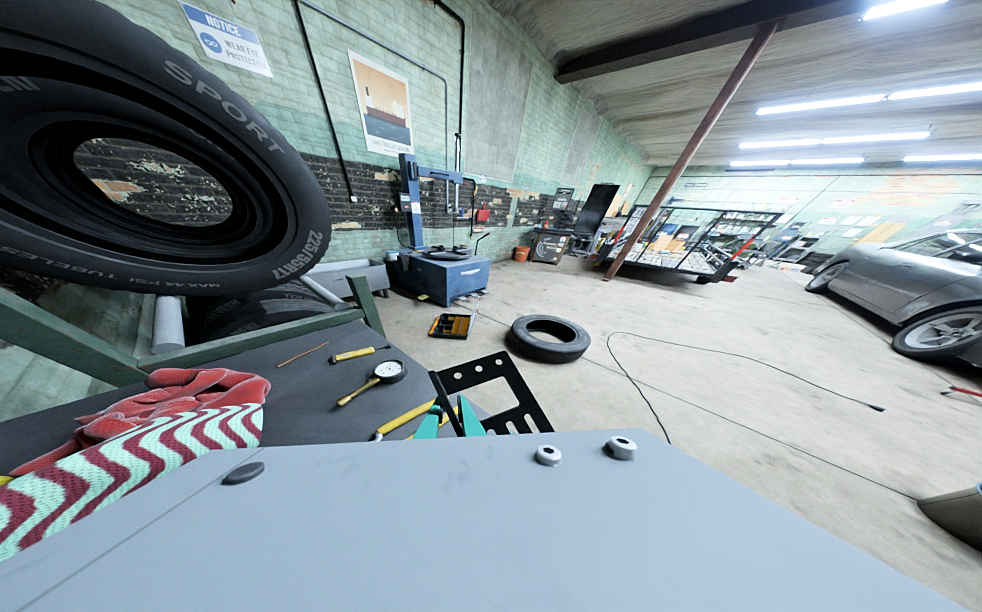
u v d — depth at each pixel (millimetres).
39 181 519
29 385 409
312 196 633
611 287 3382
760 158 5498
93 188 867
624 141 5150
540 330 2004
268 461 52
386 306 2267
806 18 1740
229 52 1216
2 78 433
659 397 1379
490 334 1914
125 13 998
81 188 780
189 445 135
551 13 2063
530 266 4243
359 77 1609
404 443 60
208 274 582
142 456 121
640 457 55
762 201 6915
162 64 386
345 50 1496
